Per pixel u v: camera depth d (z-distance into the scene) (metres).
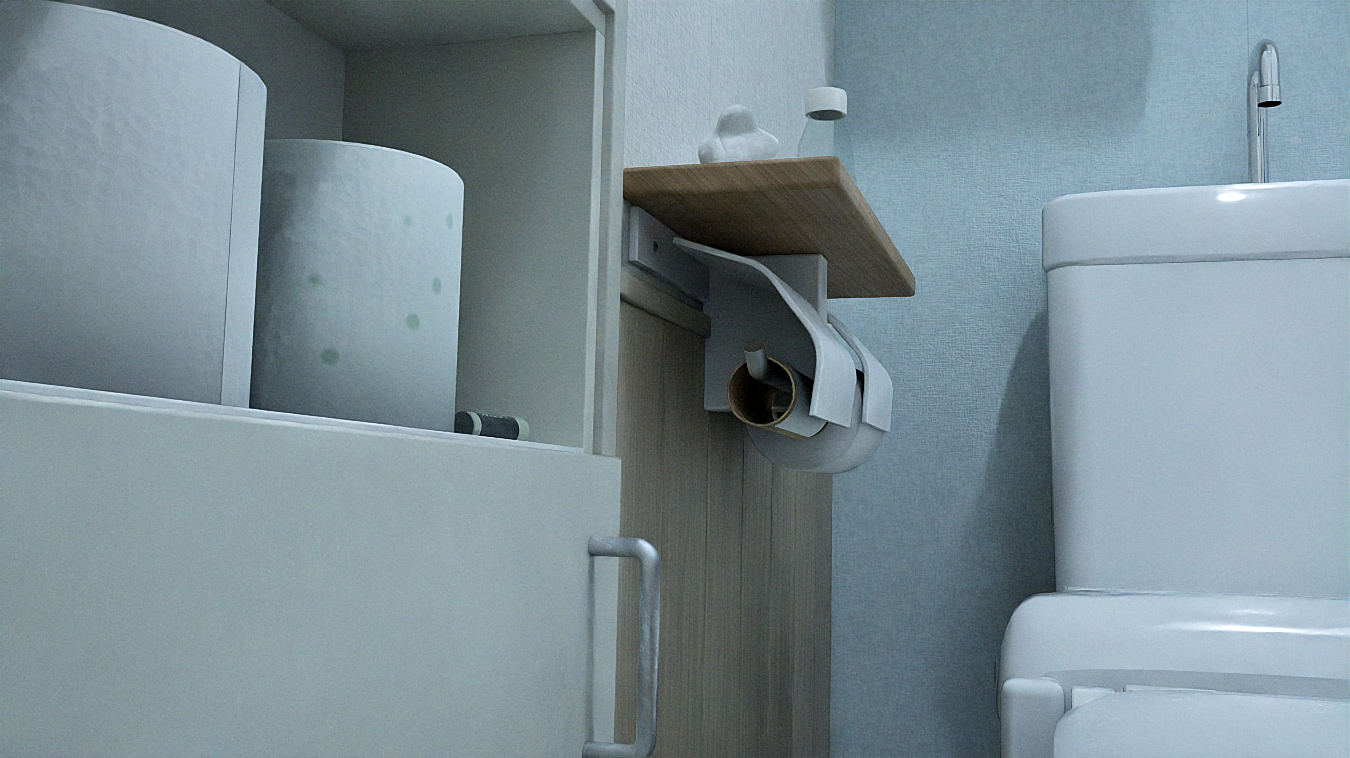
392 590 0.415
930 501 1.296
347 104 0.694
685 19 0.823
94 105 0.356
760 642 1.001
